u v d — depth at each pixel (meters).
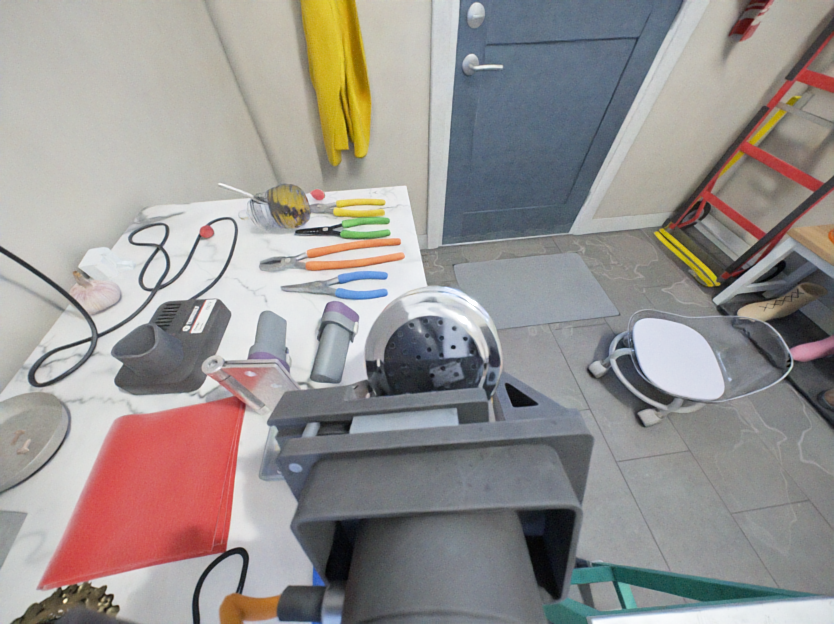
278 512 0.288
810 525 0.992
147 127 0.651
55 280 0.440
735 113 1.460
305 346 0.403
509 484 0.083
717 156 1.637
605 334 1.467
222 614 0.092
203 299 0.416
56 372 0.384
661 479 1.079
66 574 0.252
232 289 0.470
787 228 1.356
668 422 1.203
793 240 1.248
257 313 0.439
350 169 1.432
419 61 1.139
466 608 0.065
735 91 1.378
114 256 0.494
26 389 0.370
